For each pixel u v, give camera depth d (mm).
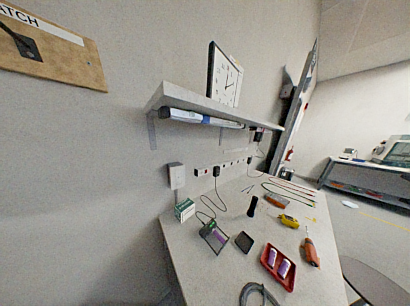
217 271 280
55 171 226
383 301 399
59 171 230
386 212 1712
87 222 293
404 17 1102
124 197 339
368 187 2139
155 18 258
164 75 309
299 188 772
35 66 168
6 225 205
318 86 2469
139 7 235
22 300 252
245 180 859
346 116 2218
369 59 1695
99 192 290
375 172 2047
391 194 1947
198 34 338
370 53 1579
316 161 2708
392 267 951
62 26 174
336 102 2295
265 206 553
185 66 342
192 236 371
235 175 900
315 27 1139
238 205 549
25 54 160
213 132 535
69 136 224
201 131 477
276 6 566
